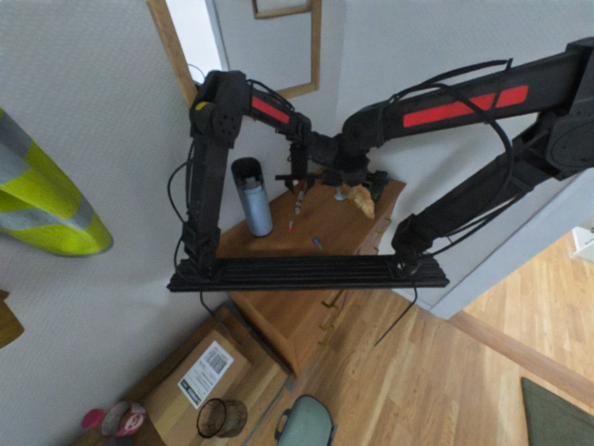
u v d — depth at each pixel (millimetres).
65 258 389
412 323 1176
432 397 933
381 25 642
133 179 419
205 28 395
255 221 575
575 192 563
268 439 855
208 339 665
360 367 1029
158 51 365
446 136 692
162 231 515
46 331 416
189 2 361
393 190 808
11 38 255
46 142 311
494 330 1128
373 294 1319
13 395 420
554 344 1070
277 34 516
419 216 391
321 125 859
